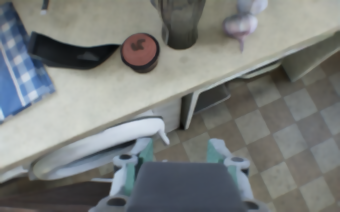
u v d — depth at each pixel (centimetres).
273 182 123.0
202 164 8.8
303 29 43.9
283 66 136.3
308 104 131.4
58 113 42.3
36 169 67.3
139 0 46.8
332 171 122.6
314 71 135.6
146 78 43.0
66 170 86.1
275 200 121.0
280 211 119.6
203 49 43.8
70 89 43.2
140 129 69.2
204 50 43.7
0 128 42.2
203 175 7.9
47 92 43.2
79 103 42.5
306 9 44.8
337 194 119.9
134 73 43.3
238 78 136.7
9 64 44.4
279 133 128.6
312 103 131.4
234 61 43.0
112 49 43.5
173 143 130.1
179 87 42.4
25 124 42.1
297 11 44.8
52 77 43.9
